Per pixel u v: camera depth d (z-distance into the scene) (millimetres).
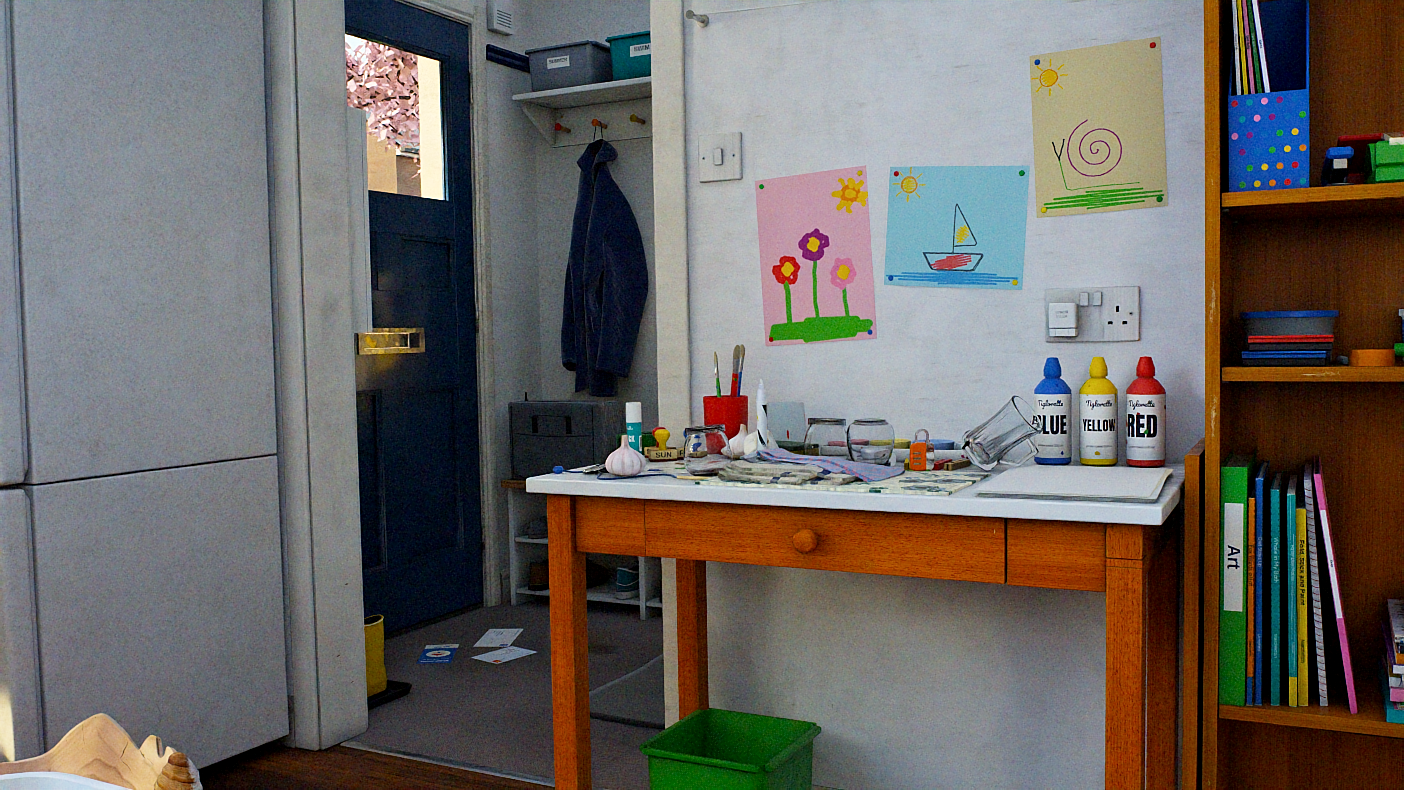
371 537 3670
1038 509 1445
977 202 1958
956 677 2018
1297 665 1577
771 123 2119
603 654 3498
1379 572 1702
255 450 2623
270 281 2658
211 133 2510
